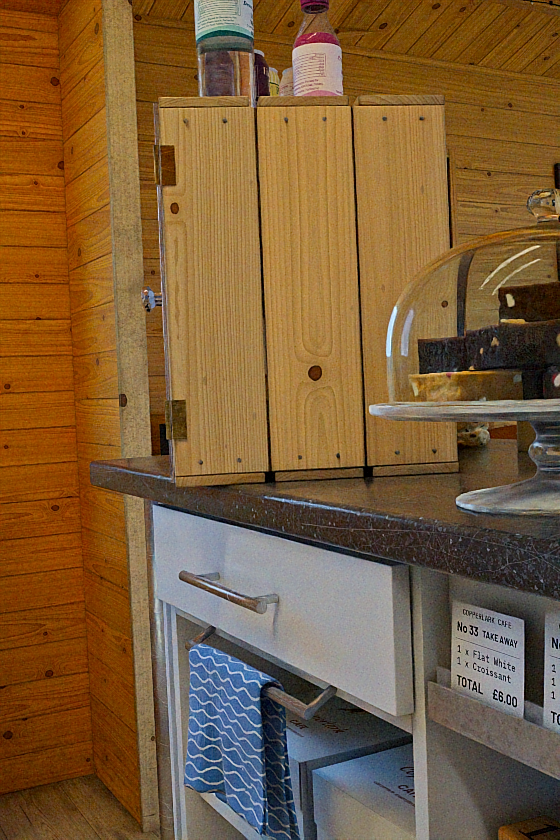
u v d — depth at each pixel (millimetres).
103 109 2158
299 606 882
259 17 2779
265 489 931
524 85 3336
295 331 991
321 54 1082
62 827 2208
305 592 871
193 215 977
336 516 796
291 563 892
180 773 1235
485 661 691
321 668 852
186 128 973
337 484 949
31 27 2416
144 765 2165
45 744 2455
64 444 2471
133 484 1244
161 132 971
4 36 2385
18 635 2420
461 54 3153
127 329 2136
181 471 983
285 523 877
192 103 974
